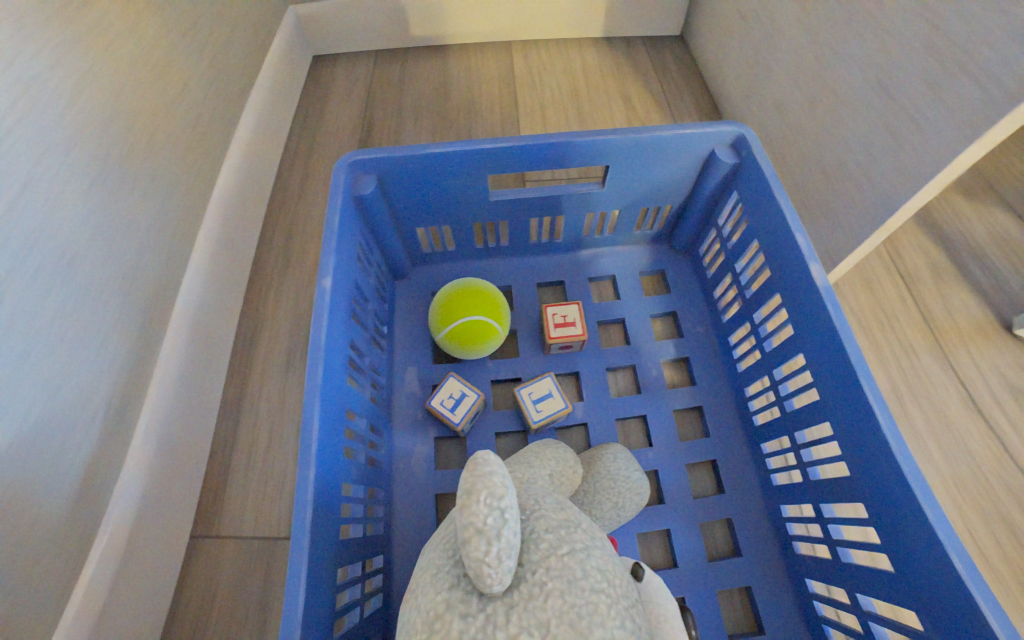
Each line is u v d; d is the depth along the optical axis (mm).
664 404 370
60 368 249
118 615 261
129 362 302
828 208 383
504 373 392
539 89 619
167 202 361
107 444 275
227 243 430
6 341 221
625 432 369
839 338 241
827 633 258
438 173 349
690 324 411
